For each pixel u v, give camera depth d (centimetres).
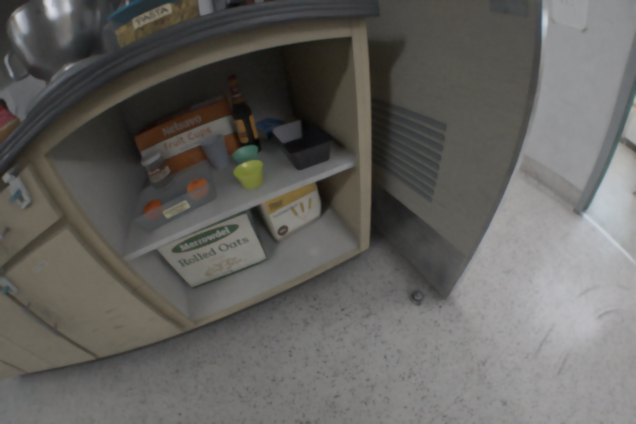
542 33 18.2
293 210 88.3
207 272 77.8
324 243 90.0
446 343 62.8
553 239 80.3
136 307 49.4
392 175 79.3
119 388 53.1
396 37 49.4
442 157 55.1
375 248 100.0
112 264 41.6
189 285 80.9
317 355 68.1
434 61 43.5
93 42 23.7
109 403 45.9
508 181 38.8
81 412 36.5
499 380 46.4
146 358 66.7
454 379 52.6
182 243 66.5
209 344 73.3
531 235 86.4
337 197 92.6
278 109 97.6
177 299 67.7
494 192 43.4
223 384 61.2
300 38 36.2
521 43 23.1
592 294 49.9
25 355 28.4
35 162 21.1
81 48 21.0
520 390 40.1
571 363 35.8
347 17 36.7
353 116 57.6
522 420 31.2
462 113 43.6
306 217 94.5
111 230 44.9
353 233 91.7
